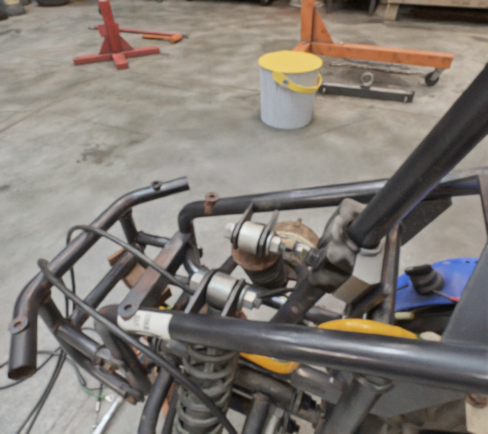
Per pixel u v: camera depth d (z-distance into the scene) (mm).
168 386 349
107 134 1469
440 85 1814
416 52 1738
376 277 212
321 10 3206
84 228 397
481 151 1319
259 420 321
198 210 389
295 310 303
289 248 524
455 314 163
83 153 1355
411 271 351
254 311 809
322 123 1510
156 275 380
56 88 1870
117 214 434
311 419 375
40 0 3489
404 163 184
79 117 1597
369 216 209
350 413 215
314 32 1870
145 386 416
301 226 647
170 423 419
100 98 1757
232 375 307
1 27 2918
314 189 315
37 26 2926
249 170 1246
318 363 187
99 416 644
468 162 1264
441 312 351
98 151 1365
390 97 1666
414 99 1686
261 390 332
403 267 900
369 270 214
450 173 257
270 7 3341
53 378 558
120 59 2100
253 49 2333
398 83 1843
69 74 2031
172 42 2459
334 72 1980
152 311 266
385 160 1282
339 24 2807
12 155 1354
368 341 176
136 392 418
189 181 1202
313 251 224
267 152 1337
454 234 987
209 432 314
